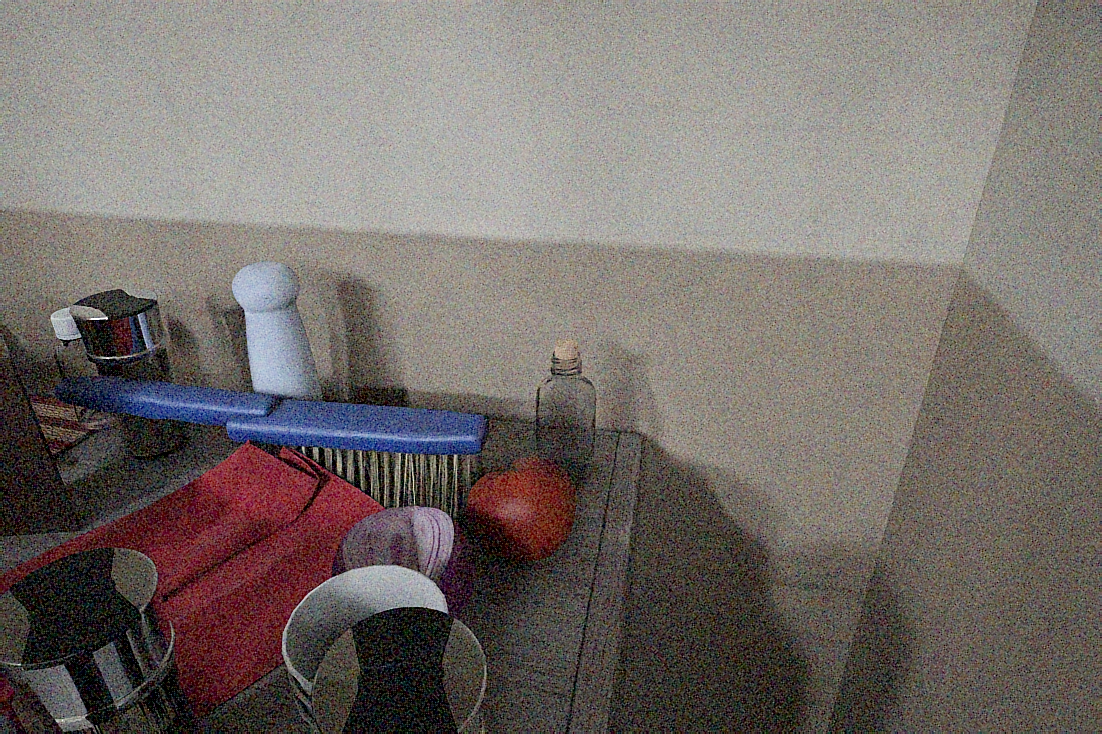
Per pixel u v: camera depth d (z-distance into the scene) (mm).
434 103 453
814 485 535
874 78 401
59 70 489
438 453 425
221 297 553
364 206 495
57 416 543
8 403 388
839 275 457
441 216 488
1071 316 314
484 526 384
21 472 409
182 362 591
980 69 390
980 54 387
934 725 420
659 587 612
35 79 496
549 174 461
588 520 442
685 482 555
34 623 227
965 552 399
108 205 533
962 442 415
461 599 339
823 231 446
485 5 421
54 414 545
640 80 424
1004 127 396
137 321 453
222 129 488
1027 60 376
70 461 497
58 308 588
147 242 542
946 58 391
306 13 441
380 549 349
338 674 208
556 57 427
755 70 411
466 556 344
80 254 559
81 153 516
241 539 413
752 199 445
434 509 372
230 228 523
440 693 204
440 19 429
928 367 475
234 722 320
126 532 407
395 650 216
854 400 496
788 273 463
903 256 444
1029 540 333
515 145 456
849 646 604
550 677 341
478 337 528
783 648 619
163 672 247
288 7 442
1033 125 363
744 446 530
